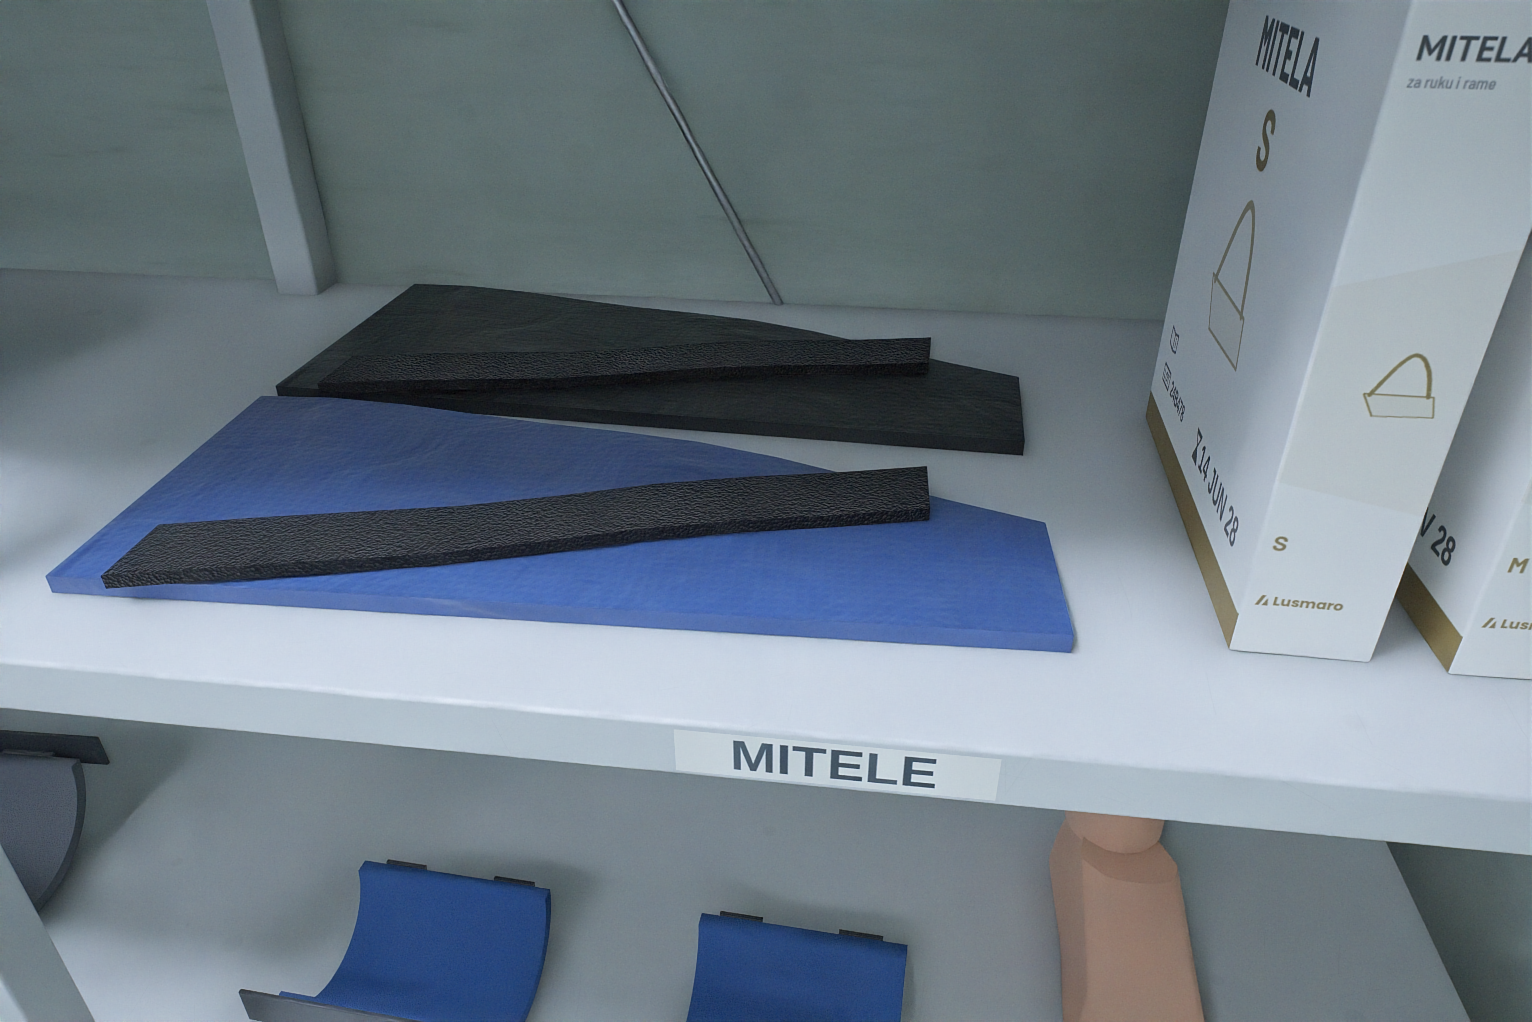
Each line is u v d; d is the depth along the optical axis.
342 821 0.805
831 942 0.650
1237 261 0.417
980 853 0.779
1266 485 0.364
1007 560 0.430
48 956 0.524
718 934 0.662
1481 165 0.297
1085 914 0.652
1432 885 0.799
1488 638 0.371
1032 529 0.450
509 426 0.536
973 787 0.356
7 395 0.586
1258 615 0.382
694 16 0.634
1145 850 0.673
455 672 0.382
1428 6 0.280
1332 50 0.334
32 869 0.747
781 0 0.623
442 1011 0.654
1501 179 0.298
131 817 0.808
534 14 0.645
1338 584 0.371
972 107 0.639
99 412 0.567
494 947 0.685
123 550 0.435
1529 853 0.340
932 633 0.392
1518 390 0.348
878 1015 0.645
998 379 0.585
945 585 0.414
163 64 0.690
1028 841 0.788
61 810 0.763
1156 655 0.390
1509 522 0.349
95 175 0.736
